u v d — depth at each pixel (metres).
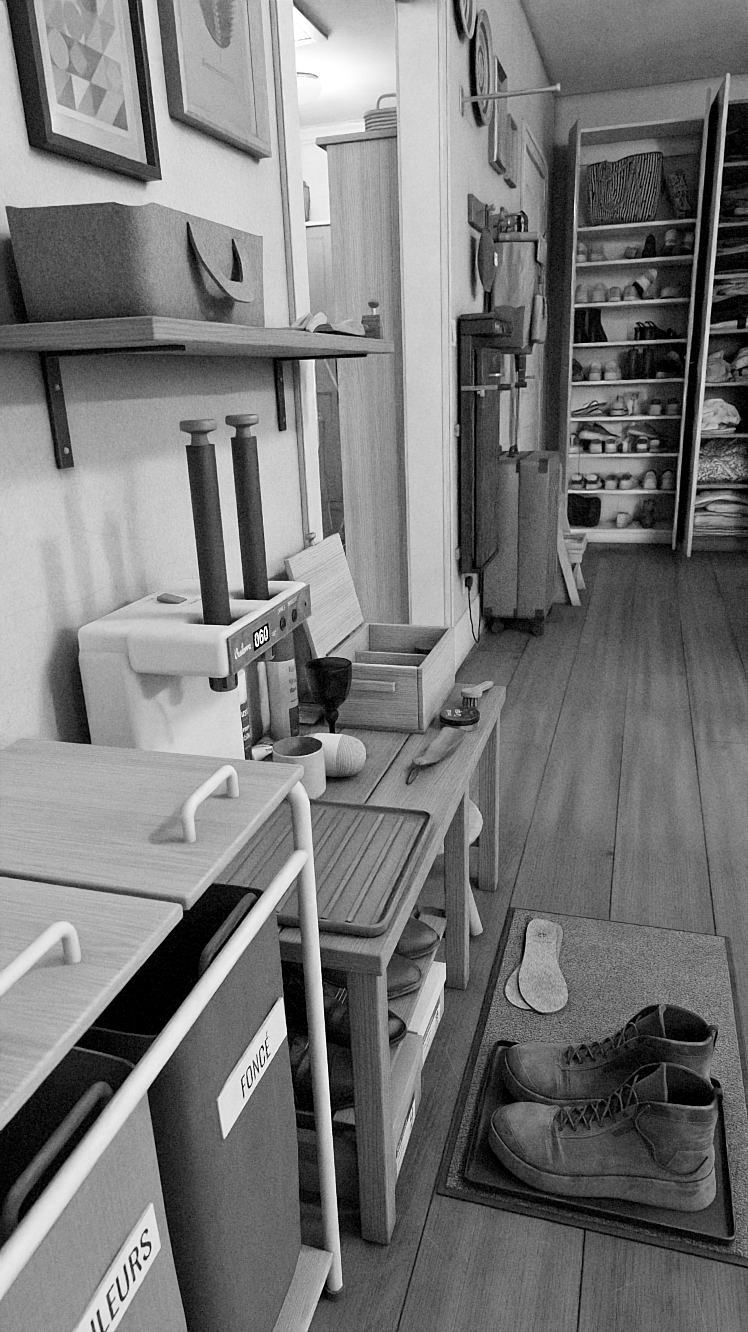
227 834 0.696
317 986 0.911
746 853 1.992
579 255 5.144
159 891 0.621
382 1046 1.028
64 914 0.598
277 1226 0.905
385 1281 1.079
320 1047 0.936
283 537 1.654
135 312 0.847
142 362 1.160
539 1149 1.175
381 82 4.814
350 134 2.729
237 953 0.713
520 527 3.534
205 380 1.327
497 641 3.634
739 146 4.592
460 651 3.333
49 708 1.018
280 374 1.575
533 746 2.603
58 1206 0.498
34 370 0.958
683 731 2.669
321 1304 1.055
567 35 4.239
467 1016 1.519
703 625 3.748
